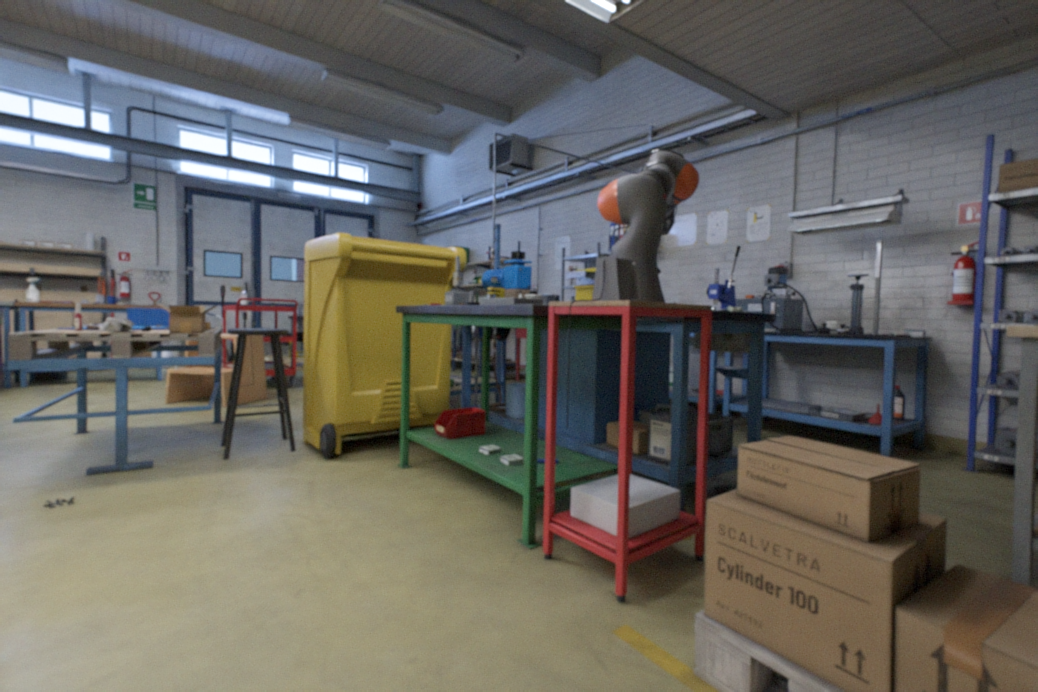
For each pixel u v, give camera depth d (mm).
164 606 1525
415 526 2094
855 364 4035
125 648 1344
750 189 4723
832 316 4166
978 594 1019
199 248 8319
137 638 1383
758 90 3993
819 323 4244
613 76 6106
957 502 2580
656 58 3494
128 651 1332
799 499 1151
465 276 8972
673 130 5305
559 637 1395
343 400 3020
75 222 7454
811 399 4297
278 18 5709
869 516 1033
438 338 3410
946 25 3148
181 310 2869
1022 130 3309
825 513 1103
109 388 5568
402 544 1930
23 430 3654
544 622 1460
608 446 2693
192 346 3854
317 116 7985
